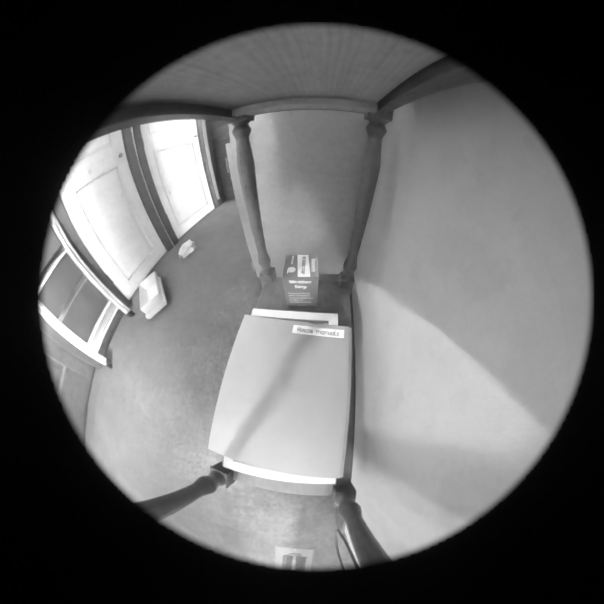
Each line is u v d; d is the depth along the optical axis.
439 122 0.074
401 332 0.217
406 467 0.103
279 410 0.222
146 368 0.429
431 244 0.153
